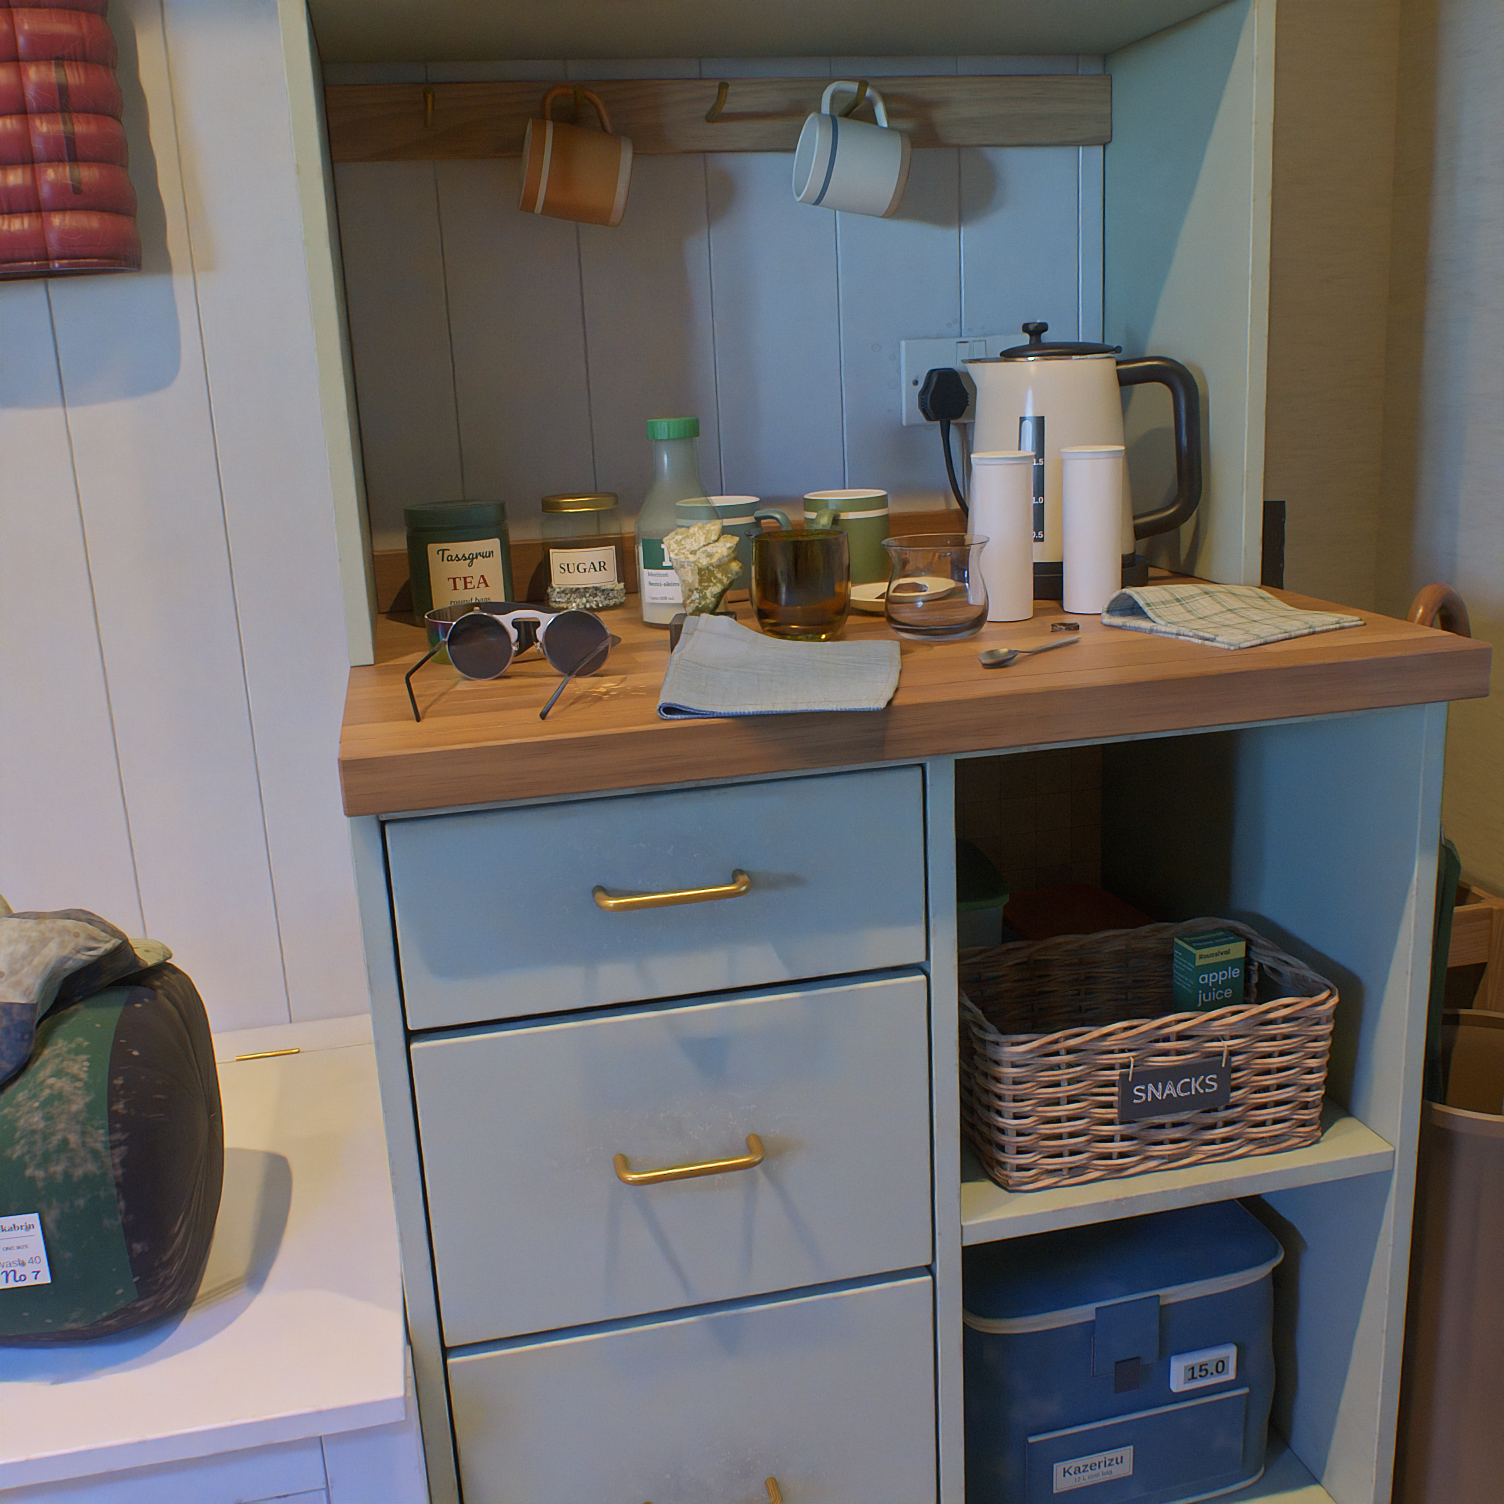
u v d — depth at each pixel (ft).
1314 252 5.418
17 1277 3.239
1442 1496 4.561
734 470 5.112
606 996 3.483
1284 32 5.210
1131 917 5.147
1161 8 4.357
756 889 3.502
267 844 5.069
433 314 4.792
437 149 4.630
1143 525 4.697
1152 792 5.277
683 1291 3.703
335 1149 4.356
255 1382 3.355
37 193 4.232
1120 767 5.505
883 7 4.186
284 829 5.064
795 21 4.313
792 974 3.571
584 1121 3.543
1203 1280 4.352
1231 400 4.515
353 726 3.388
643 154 4.818
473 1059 3.449
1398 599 5.644
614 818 3.390
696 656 3.842
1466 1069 4.860
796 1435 3.871
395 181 4.679
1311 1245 4.544
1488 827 5.279
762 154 4.896
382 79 4.604
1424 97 5.206
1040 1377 4.303
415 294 4.767
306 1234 3.930
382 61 4.571
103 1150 3.258
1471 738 5.320
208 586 4.836
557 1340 3.670
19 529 4.675
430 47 4.408
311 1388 3.327
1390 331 5.525
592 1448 3.751
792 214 4.960
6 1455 3.152
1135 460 5.151
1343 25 5.249
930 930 3.625
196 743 4.940
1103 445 4.315
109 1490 3.309
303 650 4.944
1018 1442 4.334
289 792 5.039
